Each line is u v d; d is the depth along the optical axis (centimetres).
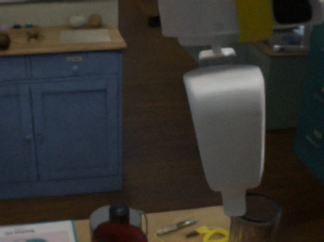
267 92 310.4
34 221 222.4
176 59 465.7
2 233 81.9
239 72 32.3
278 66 303.5
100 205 237.5
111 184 247.4
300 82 312.7
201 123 29.8
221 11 32.6
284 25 33.5
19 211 229.1
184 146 298.8
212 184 30.6
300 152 285.2
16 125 221.9
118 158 242.3
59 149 232.6
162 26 36.3
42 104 219.6
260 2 32.3
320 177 262.5
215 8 32.6
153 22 37.1
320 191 253.1
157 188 253.8
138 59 462.1
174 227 98.1
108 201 241.0
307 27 304.1
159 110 349.4
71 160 236.7
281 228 222.6
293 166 278.5
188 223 99.9
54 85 216.8
